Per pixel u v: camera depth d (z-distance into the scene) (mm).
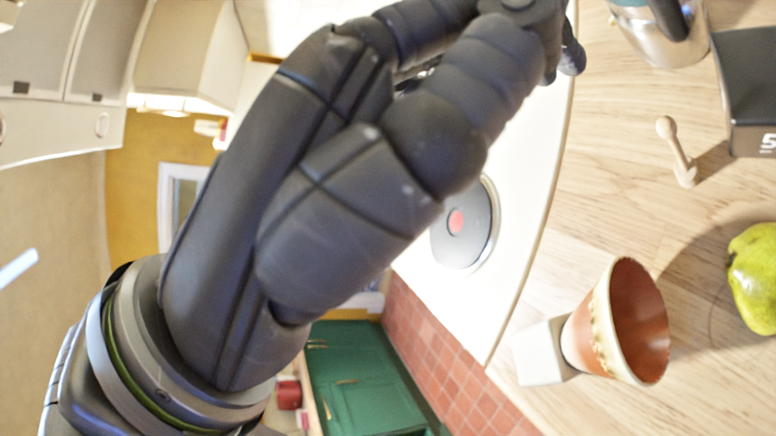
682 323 113
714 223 100
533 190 276
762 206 59
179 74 508
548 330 178
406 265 527
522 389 244
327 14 633
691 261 116
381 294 2793
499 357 287
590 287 201
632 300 154
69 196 1093
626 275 153
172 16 444
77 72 234
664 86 134
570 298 219
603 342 115
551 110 255
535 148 276
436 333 1867
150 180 1664
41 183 766
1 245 418
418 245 494
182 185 3403
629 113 171
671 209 137
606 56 185
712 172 102
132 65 425
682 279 121
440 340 1810
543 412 210
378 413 1546
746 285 51
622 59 169
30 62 109
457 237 382
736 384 51
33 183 688
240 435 61
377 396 1701
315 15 645
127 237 1676
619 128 182
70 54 196
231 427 52
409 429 1456
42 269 788
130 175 1577
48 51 139
